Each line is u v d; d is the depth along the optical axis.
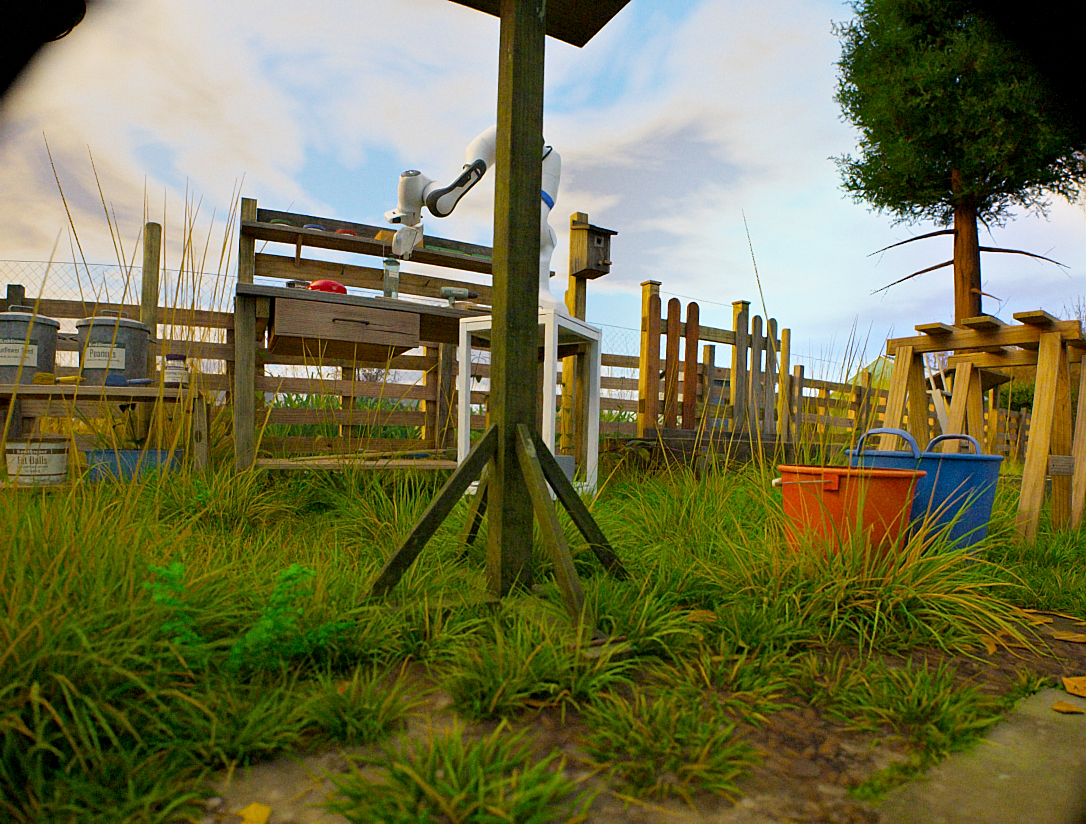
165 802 0.410
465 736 0.560
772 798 0.459
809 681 0.707
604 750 0.542
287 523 1.736
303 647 0.658
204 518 1.527
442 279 2.779
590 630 0.739
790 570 1.084
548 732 0.575
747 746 0.545
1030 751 0.497
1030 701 0.609
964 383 2.163
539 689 0.615
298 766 0.492
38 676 0.458
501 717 0.586
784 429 4.147
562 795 0.459
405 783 0.464
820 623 0.886
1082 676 0.670
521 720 0.600
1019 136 5.909
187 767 0.453
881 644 0.830
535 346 0.917
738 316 3.452
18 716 0.401
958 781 0.461
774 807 0.446
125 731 0.471
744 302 3.548
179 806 0.405
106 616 0.645
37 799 0.392
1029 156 5.964
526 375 0.913
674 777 0.495
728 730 0.560
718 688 0.681
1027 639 0.825
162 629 0.551
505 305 0.890
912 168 6.654
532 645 0.811
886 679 0.669
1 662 0.427
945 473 1.251
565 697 0.625
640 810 0.447
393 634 0.799
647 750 0.539
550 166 1.954
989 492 1.268
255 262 2.376
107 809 0.364
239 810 0.421
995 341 1.684
